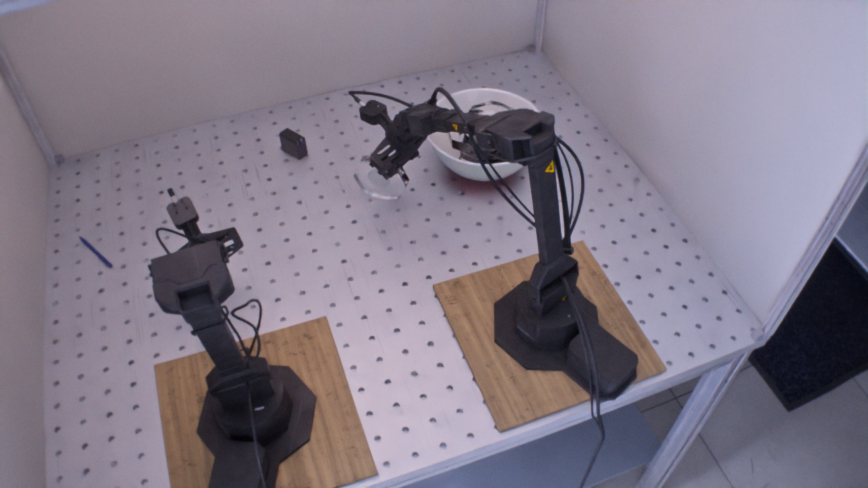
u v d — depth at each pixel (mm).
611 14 1565
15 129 1452
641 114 1567
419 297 1388
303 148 1652
